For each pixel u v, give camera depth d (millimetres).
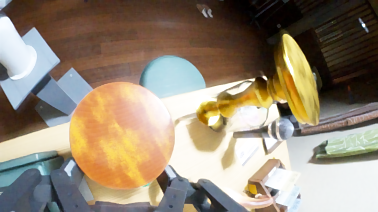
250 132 347
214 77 1513
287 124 261
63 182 53
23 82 233
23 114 552
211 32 1696
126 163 97
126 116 106
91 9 962
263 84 135
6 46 127
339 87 1846
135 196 240
